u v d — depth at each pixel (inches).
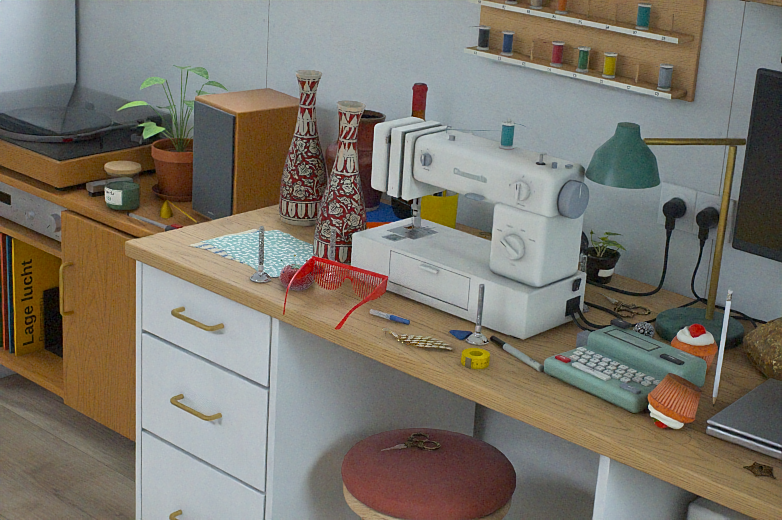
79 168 131.74
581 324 98.42
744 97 100.39
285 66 130.85
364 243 102.45
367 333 94.56
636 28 102.63
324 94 128.21
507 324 94.99
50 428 144.22
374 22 122.41
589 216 111.42
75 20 150.83
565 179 93.05
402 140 99.78
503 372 89.83
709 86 102.07
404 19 120.07
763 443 80.94
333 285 100.87
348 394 108.00
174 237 110.60
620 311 101.14
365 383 109.18
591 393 87.00
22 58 146.15
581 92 109.57
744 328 99.56
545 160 94.93
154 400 111.87
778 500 75.94
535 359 92.11
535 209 93.13
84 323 130.86
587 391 87.18
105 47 148.30
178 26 139.81
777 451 80.27
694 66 102.02
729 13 99.84
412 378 113.44
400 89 121.97
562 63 109.37
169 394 110.38
